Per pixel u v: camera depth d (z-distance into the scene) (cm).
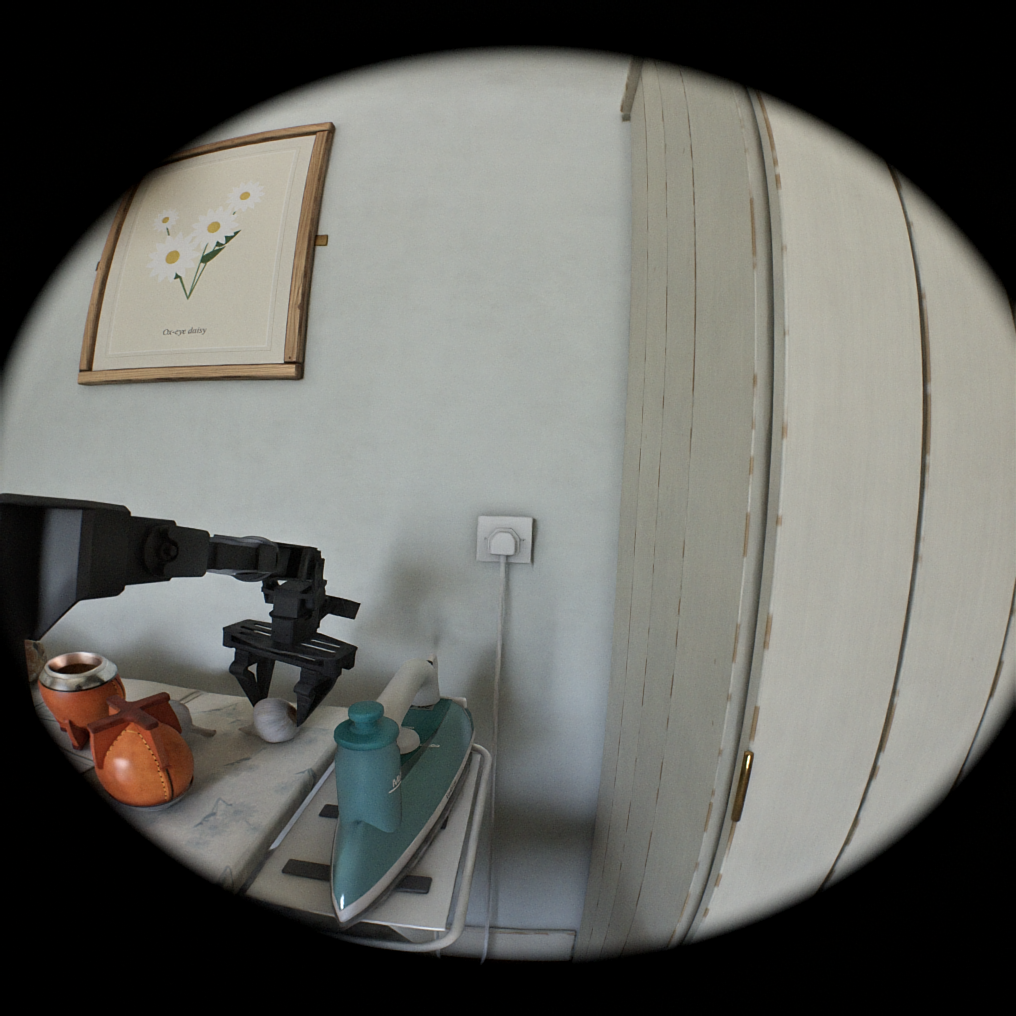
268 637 48.5
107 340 76.0
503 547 70.8
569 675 78.1
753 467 29.5
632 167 70.0
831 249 25.3
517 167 73.7
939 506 26.0
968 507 25.9
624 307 74.6
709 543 36.0
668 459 48.4
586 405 75.6
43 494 78.9
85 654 43.9
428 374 76.0
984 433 25.6
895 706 26.7
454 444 76.5
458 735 47.3
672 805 38.7
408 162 74.0
